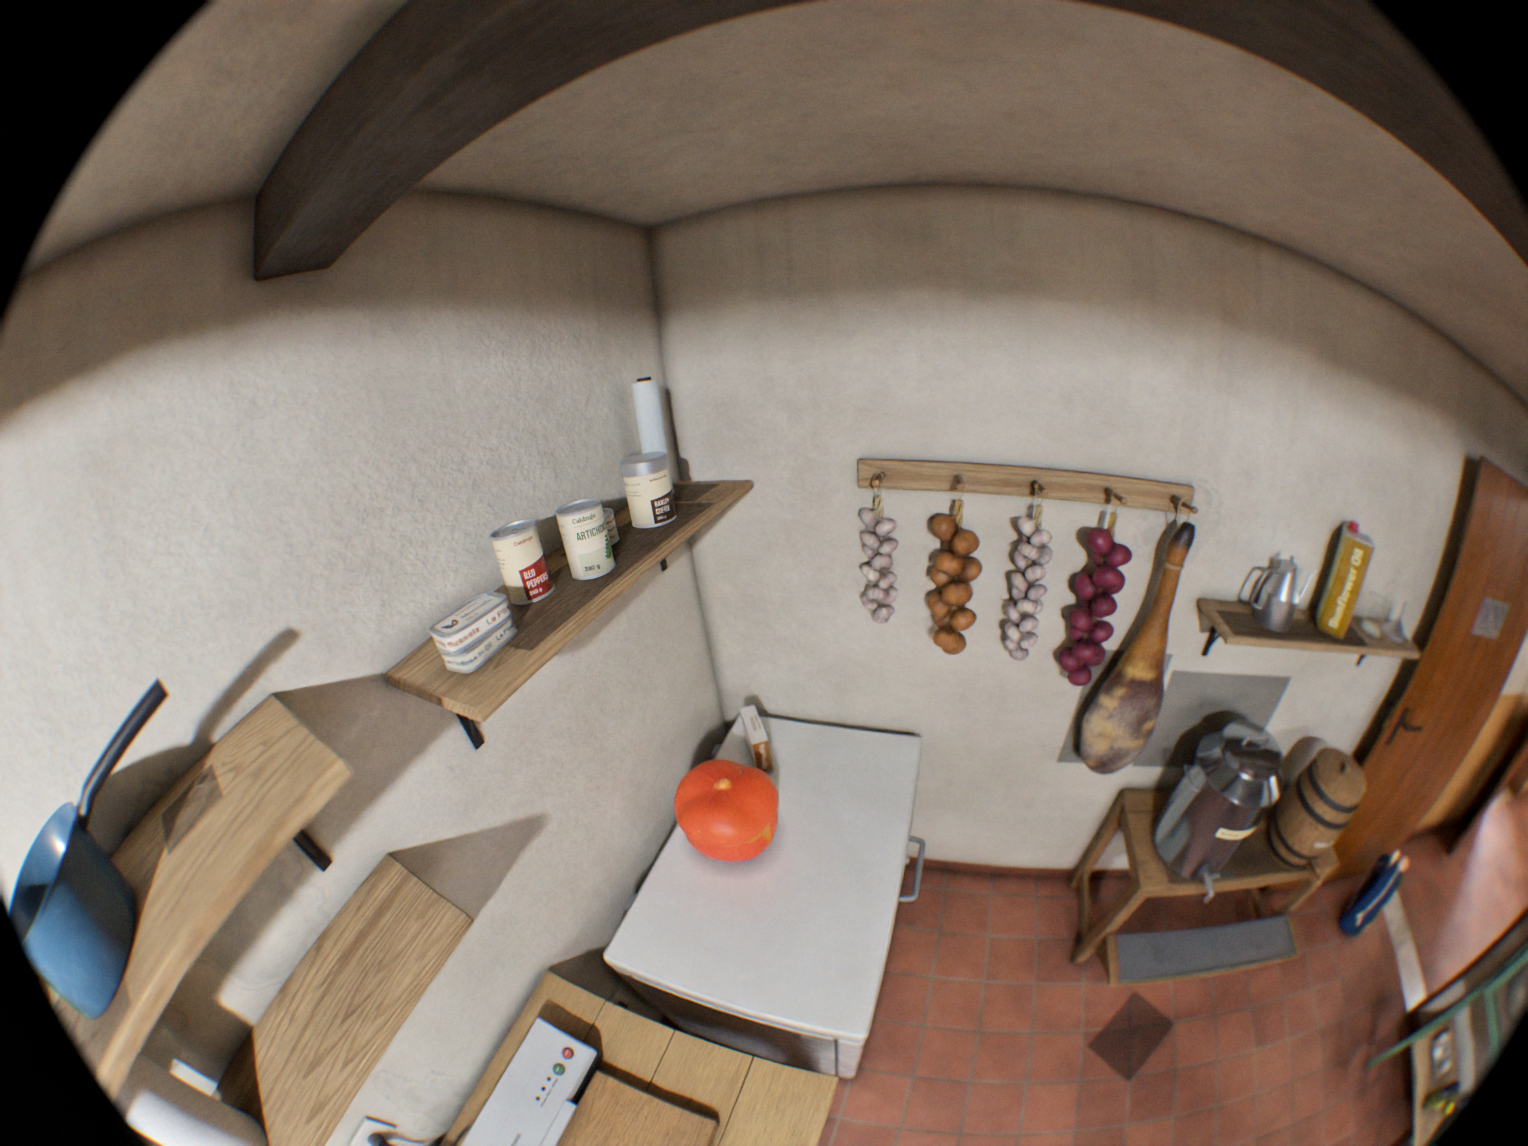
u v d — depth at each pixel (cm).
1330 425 64.7
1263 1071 57.4
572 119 37.4
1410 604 67.5
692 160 59.7
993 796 154.1
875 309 94.4
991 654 128.0
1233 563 92.5
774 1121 52.7
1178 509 85.2
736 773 110.5
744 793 105.2
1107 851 153.2
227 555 29.0
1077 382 88.4
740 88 37.8
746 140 54.2
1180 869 100.3
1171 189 49.3
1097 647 106.5
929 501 113.1
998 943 148.0
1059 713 130.4
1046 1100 88.3
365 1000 29.4
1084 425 92.5
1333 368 57.7
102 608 12.3
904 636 133.5
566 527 68.4
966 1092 98.9
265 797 22.1
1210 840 91.0
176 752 21.0
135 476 15.2
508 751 76.7
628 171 59.3
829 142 56.6
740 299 101.0
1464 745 53.1
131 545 15.9
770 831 106.9
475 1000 59.5
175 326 14.9
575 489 90.3
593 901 98.9
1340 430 63.6
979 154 57.0
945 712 142.2
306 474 38.4
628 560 77.6
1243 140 23.4
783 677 153.6
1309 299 53.1
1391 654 63.4
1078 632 108.0
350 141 14.0
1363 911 75.6
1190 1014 95.2
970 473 104.9
